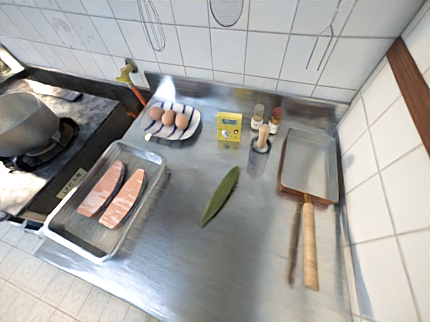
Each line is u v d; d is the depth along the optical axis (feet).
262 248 1.230
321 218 1.314
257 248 1.232
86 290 3.492
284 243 1.239
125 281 1.175
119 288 1.157
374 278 0.919
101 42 1.932
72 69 2.478
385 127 1.057
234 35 1.416
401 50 1.066
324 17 1.156
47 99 2.366
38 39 2.251
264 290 1.101
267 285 1.114
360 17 1.109
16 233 4.212
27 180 1.678
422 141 0.806
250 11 1.258
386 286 0.848
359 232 1.084
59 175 1.749
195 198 1.466
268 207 1.386
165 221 1.376
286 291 1.092
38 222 1.738
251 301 1.076
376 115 1.159
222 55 1.579
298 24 1.225
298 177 1.498
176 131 1.867
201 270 1.181
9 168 1.760
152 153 1.600
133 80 2.224
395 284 0.808
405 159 0.881
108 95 2.610
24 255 3.936
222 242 1.269
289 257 1.190
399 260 0.809
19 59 2.740
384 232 0.910
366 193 1.092
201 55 1.647
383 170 0.999
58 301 3.439
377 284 0.896
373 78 1.285
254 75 1.625
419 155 0.819
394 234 0.855
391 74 1.115
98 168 1.590
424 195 0.761
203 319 1.045
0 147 1.541
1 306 3.474
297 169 1.541
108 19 1.691
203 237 1.295
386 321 0.821
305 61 1.389
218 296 1.099
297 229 1.283
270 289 1.102
